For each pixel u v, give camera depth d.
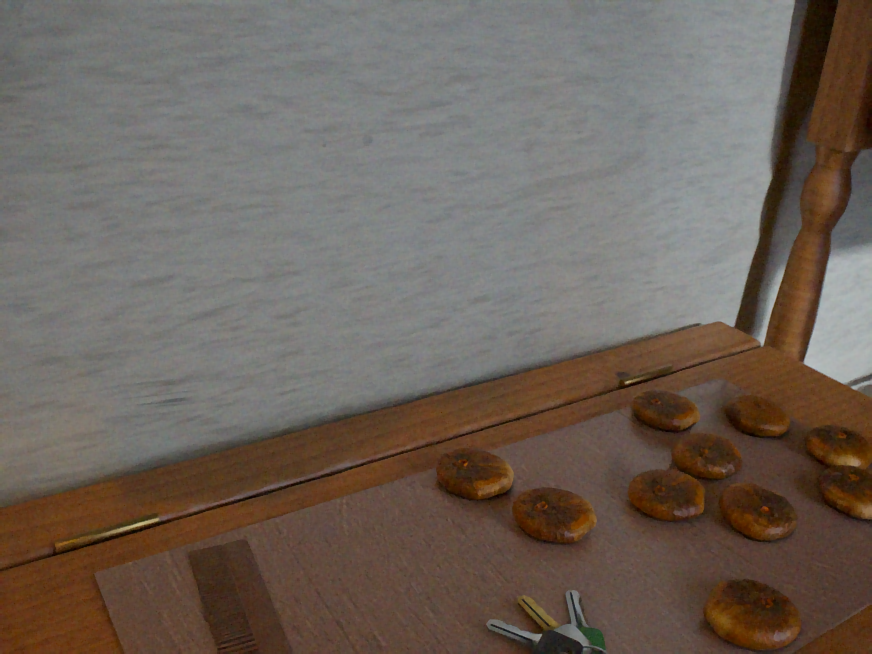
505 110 0.629
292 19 0.516
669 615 0.468
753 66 0.757
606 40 0.655
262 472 0.568
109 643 0.427
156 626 0.436
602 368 0.735
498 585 0.481
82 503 0.525
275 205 0.560
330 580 0.476
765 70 0.768
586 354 0.790
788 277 0.835
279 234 0.570
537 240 0.699
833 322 1.015
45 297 0.502
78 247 0.501
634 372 0.732
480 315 0.698
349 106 0.560
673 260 0.804
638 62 0.681
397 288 0.641
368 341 0.646
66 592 0.457
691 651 0.445
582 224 0.720
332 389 0.646
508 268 0.694
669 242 0.790
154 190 0.512
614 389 0.712
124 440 0.568
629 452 0.614
